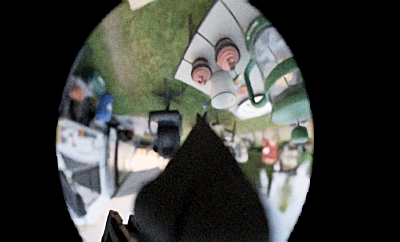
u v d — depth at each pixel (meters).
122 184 2.767
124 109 1.663
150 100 1.451
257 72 0.134
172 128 1.440
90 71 0.371
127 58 0.539
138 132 4.630
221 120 2.379
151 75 0.874
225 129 2.015
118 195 1.900
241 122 2.276
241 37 0.076
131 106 1.600
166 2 0.172
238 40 0.085
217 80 0.182
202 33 0.095
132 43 0.406
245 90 0.215
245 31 0.061
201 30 0.089
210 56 0.145
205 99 1.441
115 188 2.072
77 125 0.300
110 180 1.619
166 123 1.355
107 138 1.695
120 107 1.510
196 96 1.377
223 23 0.066
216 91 0.185
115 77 0.714
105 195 1.339
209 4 0.175
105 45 0.276
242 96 0.261
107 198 1.412
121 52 0.438
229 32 0.078
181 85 1.112
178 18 0.295
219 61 0.118
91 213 0.610
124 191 2.214
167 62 0.714
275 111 0.057
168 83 1.068
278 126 1.744
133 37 0.359
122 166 3.094
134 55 0.539
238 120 2.179
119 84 0.867
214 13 0.053
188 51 0.139
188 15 0.271
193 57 0.154
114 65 0.541
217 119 1.774
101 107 0.868
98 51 0.275
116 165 2.467
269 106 0.228
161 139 1.423
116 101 1.259
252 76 0.156
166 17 0.278
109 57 0.413
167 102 1.239
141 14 0.206
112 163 1.889
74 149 0.460
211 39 0.103
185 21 0.319
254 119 1.859
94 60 0.321
